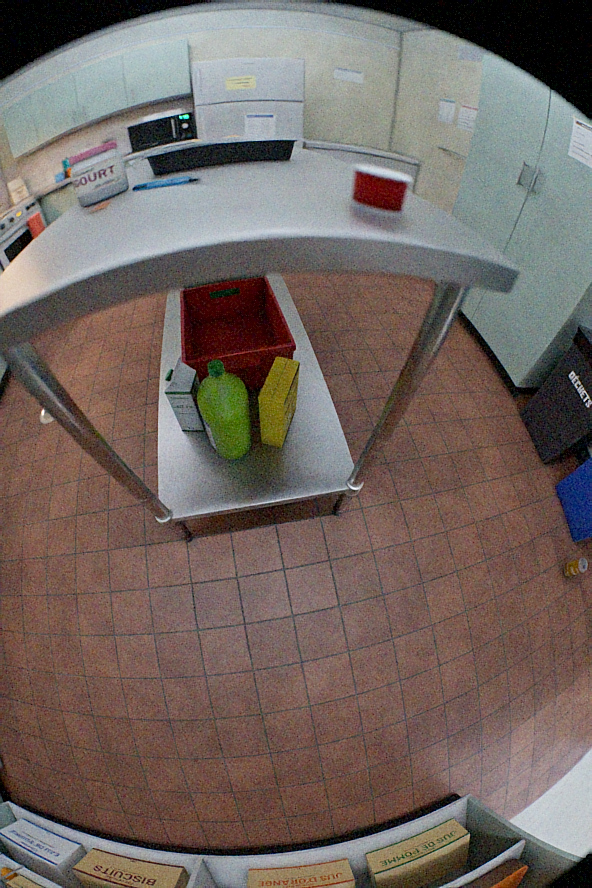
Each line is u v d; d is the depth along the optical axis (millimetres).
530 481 1064
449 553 961
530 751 581
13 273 200
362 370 1284
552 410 963
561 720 606
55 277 169
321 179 273
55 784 573
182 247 170
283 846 529
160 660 840
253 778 675
